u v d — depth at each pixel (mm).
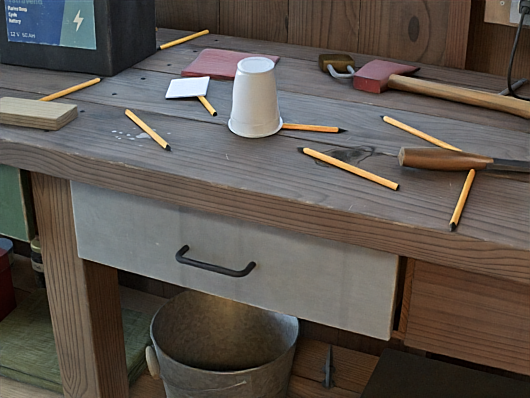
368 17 1557
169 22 1759
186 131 1120
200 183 977
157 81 1326
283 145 1077
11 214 1181
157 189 1011
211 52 1437
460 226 873
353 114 1191
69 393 1341
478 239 848
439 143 1080
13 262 2038
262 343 1542
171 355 1497
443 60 1528
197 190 984
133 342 1679
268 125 1100
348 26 1584
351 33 1587
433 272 933
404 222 881
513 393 1418
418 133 1111
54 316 1267
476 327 938
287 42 1660
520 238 849
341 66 1381
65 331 1271
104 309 1264
